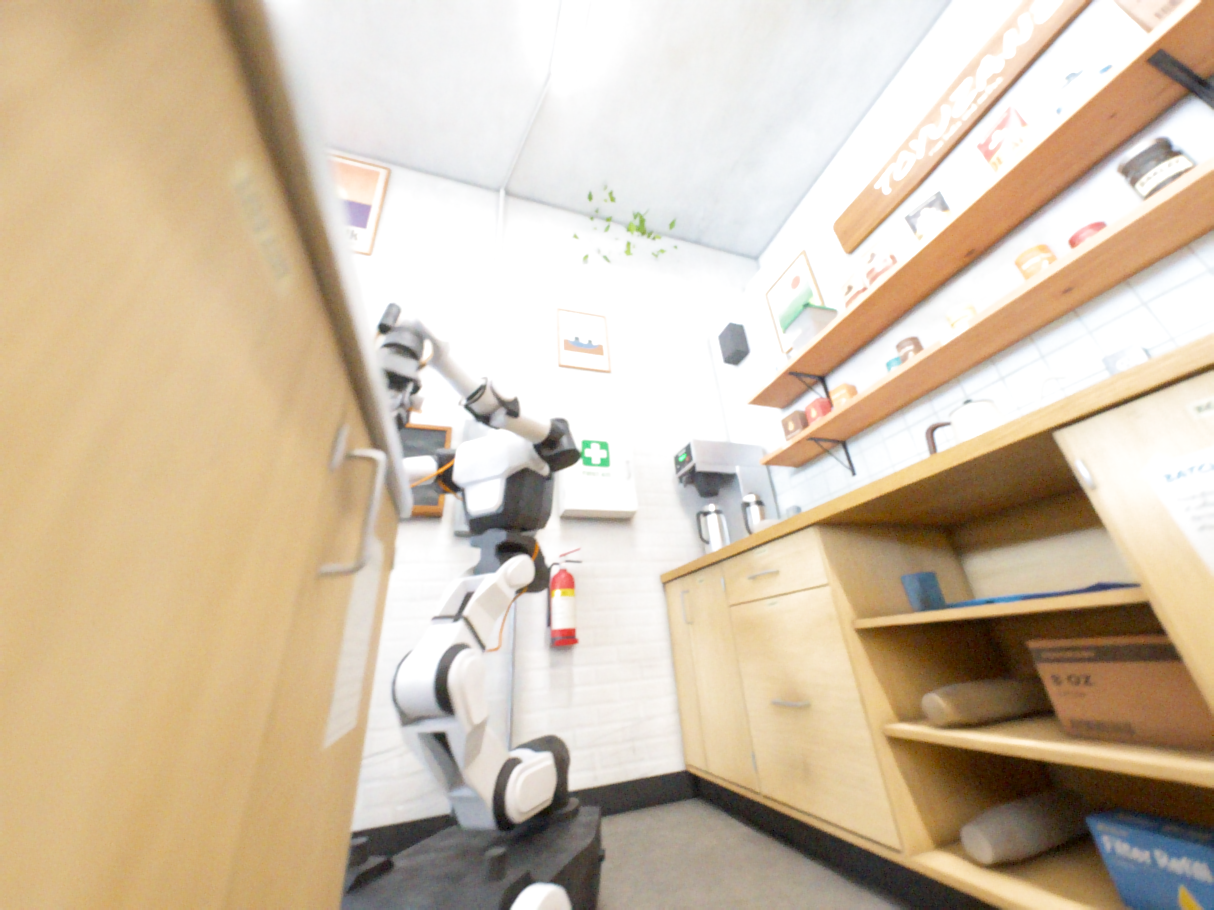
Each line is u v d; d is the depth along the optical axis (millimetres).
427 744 984
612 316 2901
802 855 1262
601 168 2972
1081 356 1183
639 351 2842
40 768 152
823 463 2013
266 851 361
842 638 1160
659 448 2553
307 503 385
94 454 162
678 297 3212
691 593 1928
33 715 147
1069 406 742
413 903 781
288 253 306
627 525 2268
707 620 1788
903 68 2555
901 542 1365
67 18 138
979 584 1361
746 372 2656
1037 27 1326
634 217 3042
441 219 2778
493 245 2828
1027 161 1163
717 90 2605
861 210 1898
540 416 1282
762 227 3490
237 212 240
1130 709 759
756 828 1471
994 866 891
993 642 1309
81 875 173
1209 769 611
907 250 1705
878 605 1228
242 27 222
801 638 1297
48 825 157
